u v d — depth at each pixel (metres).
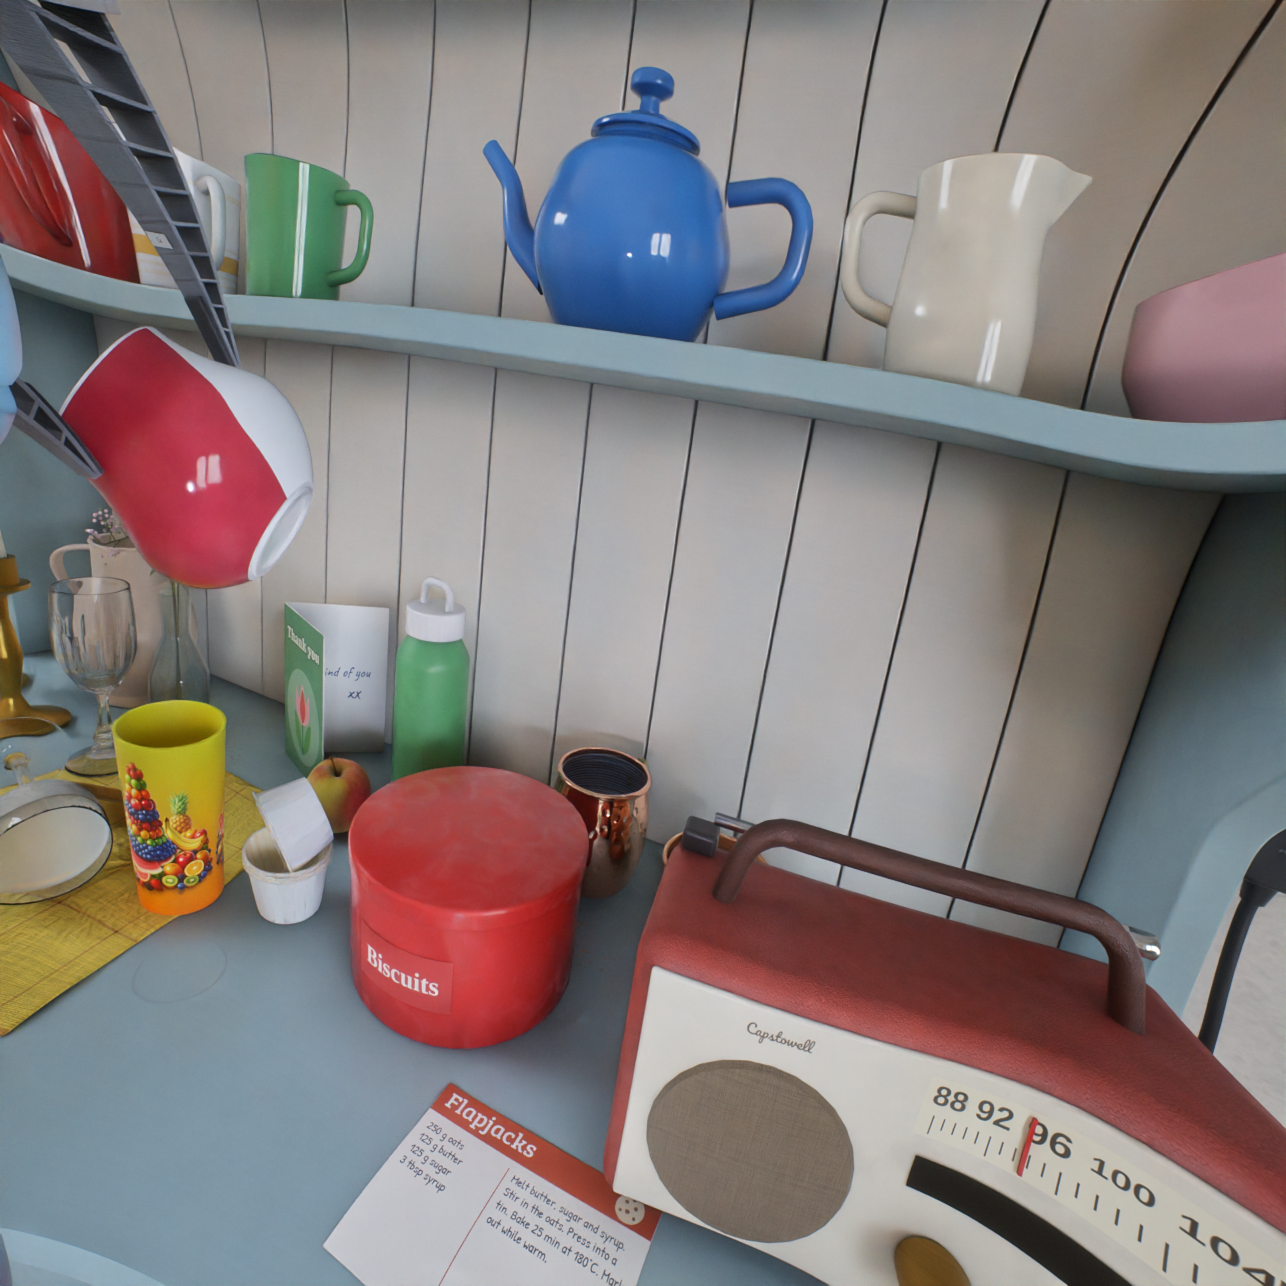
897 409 0.365
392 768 0.655
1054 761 0.544
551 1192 0.355
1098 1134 0.264
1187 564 0.485
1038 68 0.463
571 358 0.422
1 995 0.418
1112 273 0.467
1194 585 0.478
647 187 0.408
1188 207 0.453
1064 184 0.356
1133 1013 0.294
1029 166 0.343
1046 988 0.311
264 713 0.806
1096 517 0.500
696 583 0.622
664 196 0.410
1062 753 0.541
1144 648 0.504
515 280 0.625
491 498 0.678
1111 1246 0.272
